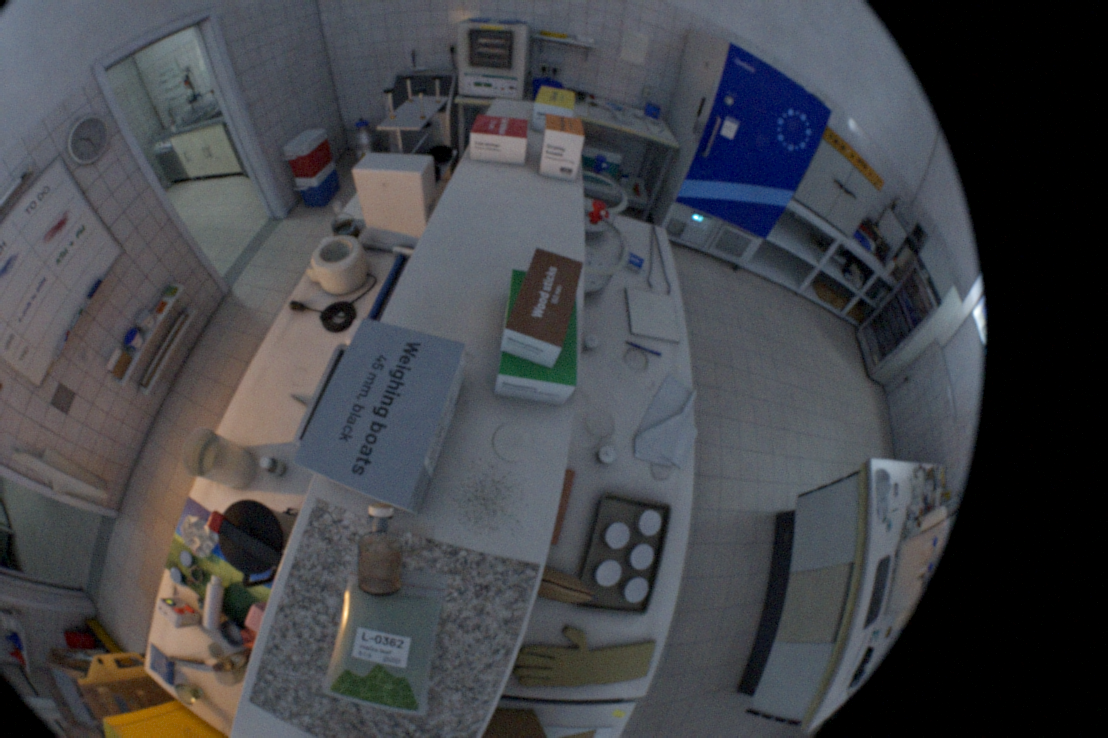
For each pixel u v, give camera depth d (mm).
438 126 1232
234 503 464
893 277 1146
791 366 1778
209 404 1942
